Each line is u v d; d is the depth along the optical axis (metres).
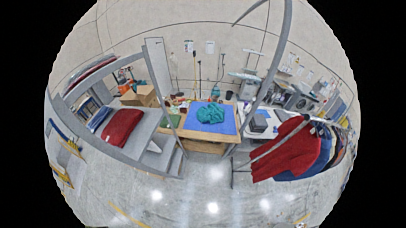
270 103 2.741
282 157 0.539
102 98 2.612
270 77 0.492
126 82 2.233
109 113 0.591
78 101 1.582
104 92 2.659
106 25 1.146
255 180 0.848
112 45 1.965
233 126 1.078
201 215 0.965
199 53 2.401
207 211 1.011
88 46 1.158
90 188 0.792
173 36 2.018
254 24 1.422
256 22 1.358
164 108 0.602
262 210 0.904
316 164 0.275
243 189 1.225
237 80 2.912
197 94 3.211
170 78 3.225
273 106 2.834
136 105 0.973
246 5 1.041
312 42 0.908
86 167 1.091
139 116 0.545
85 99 1.847
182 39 2.090
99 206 0.615
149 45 1.647
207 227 0.819
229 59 2.407
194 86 3.152
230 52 2.231
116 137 0.394
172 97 1.440
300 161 0.349
